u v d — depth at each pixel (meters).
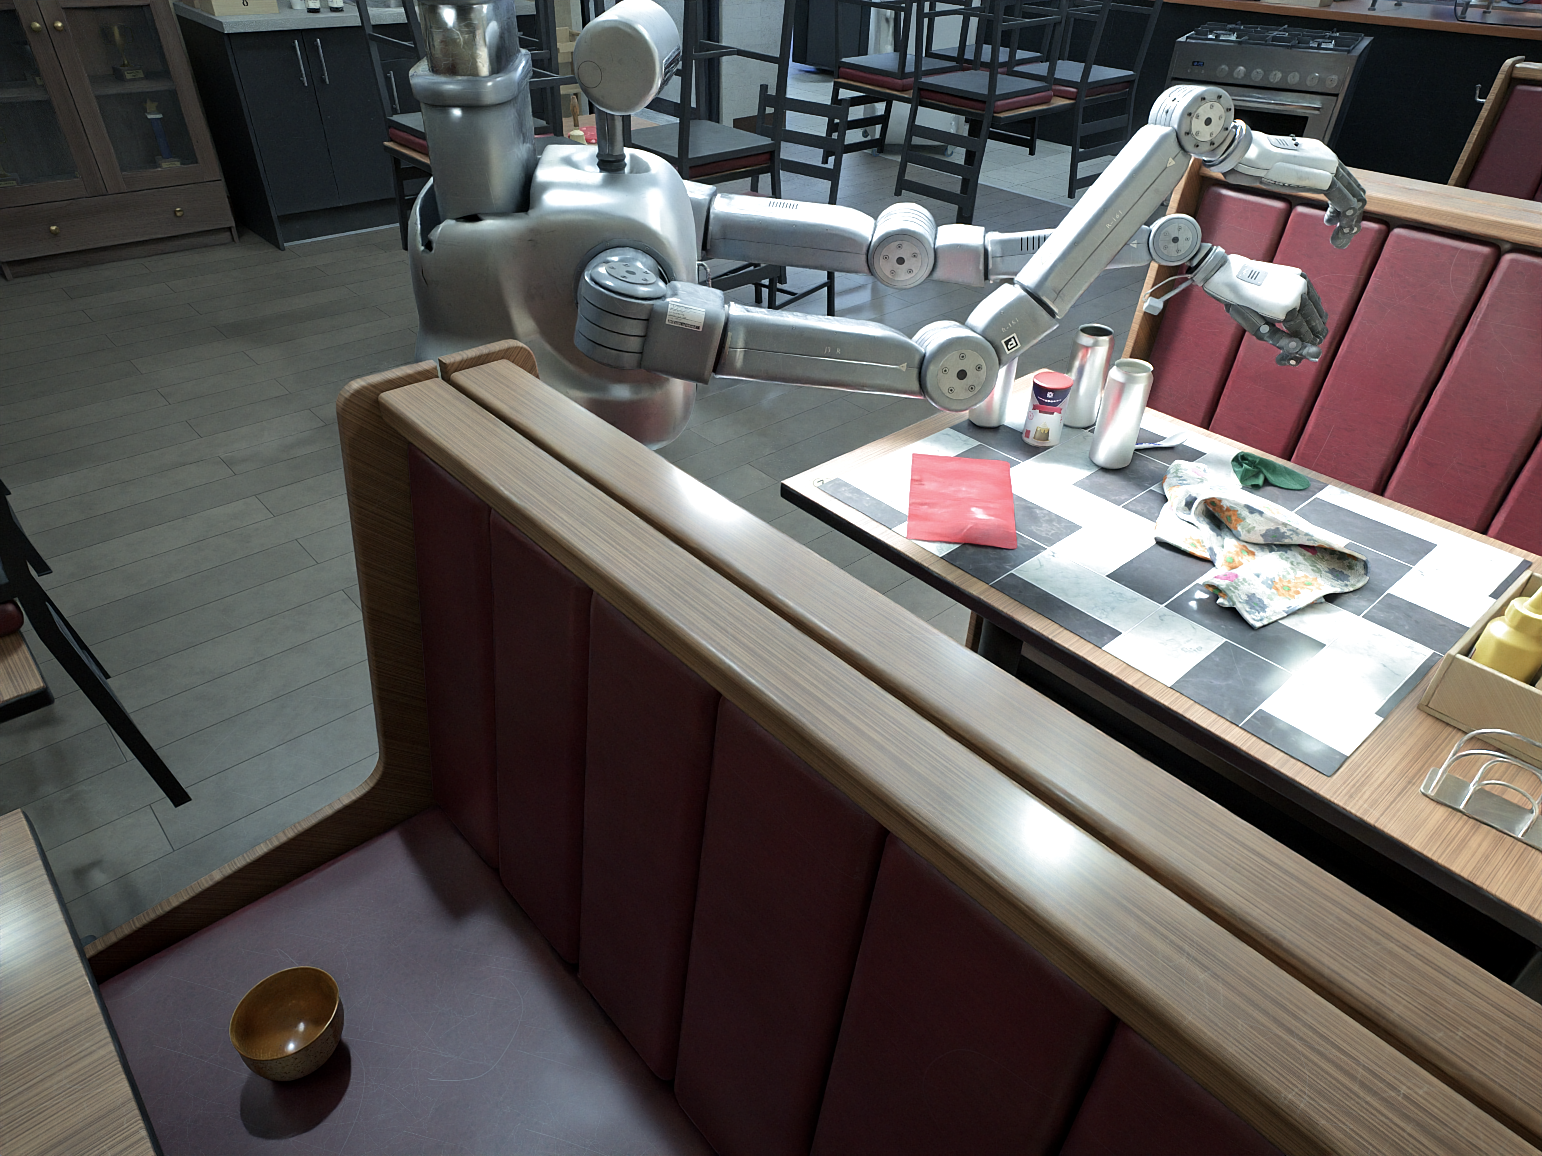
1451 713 1.162
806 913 0.768
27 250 4.187
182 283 4.260
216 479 2.986
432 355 1.455
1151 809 0.628
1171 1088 0.551
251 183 4.578
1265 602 1.331
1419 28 5.124
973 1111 0.683
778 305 3.747
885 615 0.781
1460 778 1.094
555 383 1.476
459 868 1.301
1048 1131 0.643
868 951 0.724
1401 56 5.233
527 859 1.167
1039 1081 0.627
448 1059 1.099
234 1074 1.082
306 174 4.555
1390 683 1.221
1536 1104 0.488
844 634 0.761
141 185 4.340
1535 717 1.099
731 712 0.772
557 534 0.866
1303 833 1.959
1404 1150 0.468
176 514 2.828
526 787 1.110
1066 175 6.123
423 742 1.345
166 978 1.170
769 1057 0.871
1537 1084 0.496
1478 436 1.822
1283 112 4.654
